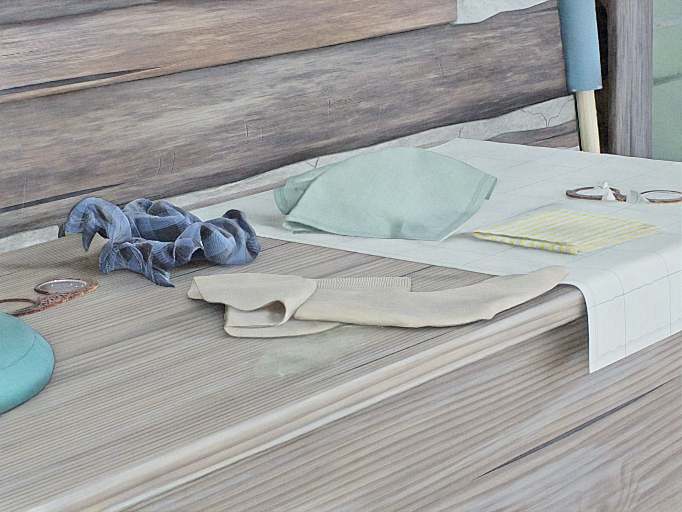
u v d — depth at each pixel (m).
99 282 1.409
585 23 2.173
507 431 1.325
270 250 1.493
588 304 1.325
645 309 1.387
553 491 1.387
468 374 1.276
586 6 2.170
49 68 1.724
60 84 1.737
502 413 1.317
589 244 1.450
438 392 1.250
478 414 1.292
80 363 1.191
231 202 1.693
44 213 1.748
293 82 1.999
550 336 1.354
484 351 1.236
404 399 1.220
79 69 1.754
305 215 1.555
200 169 1.906
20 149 1.700
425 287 1.351
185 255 1.403
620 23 2.425
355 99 2.078
